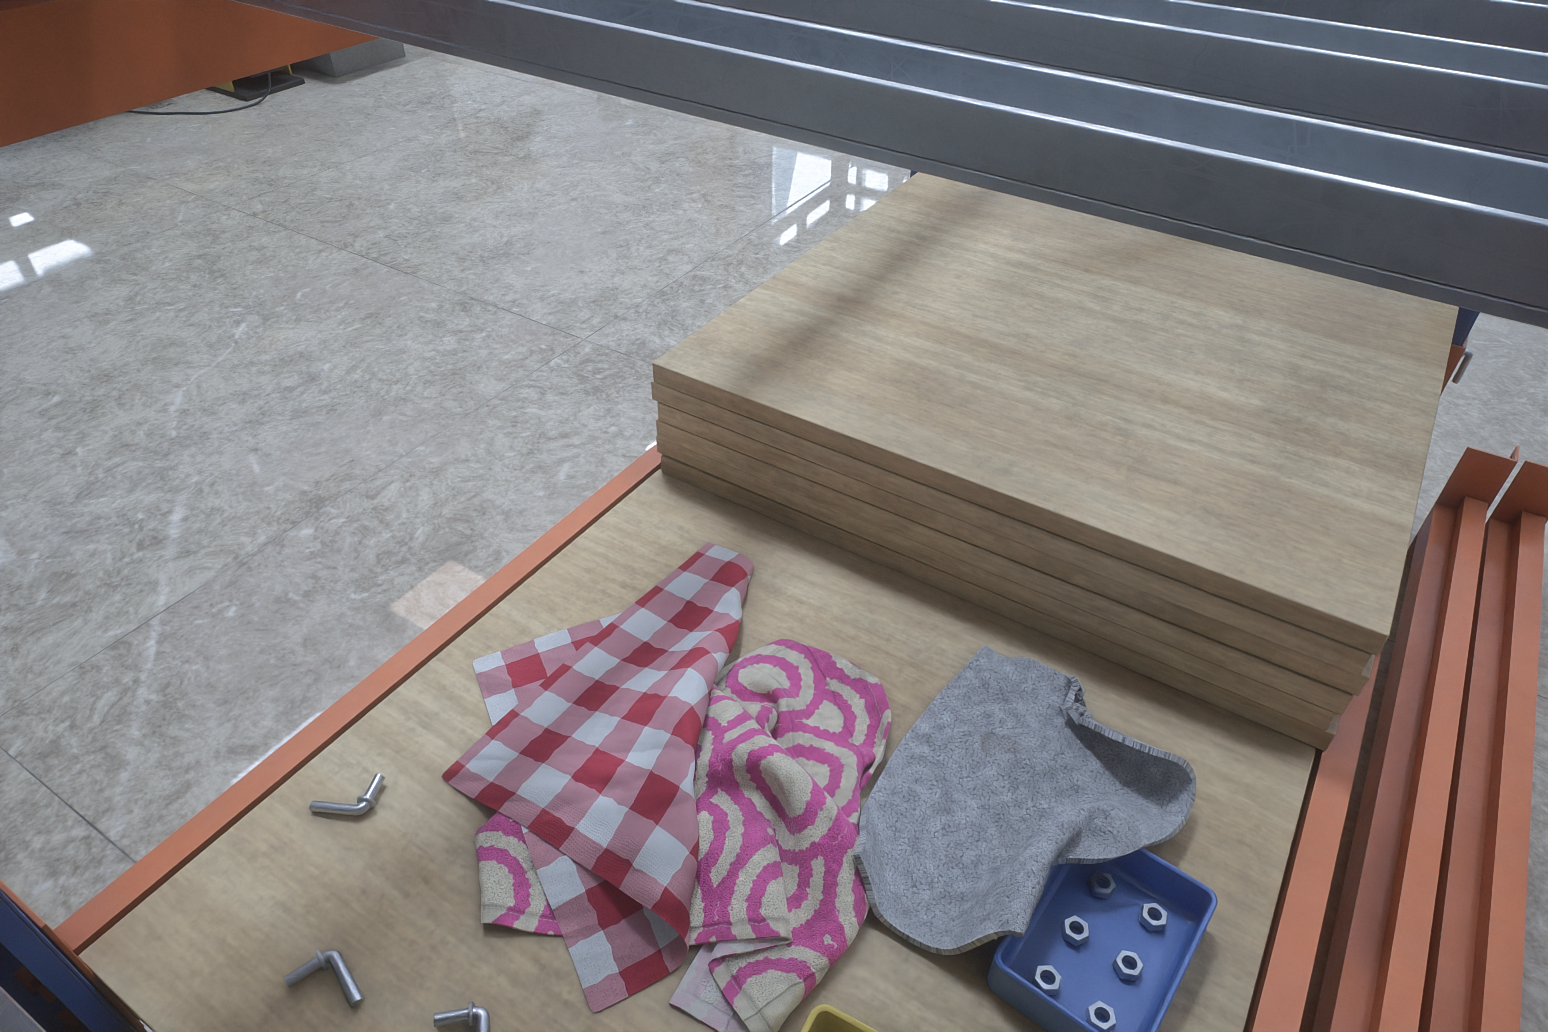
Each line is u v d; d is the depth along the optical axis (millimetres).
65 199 1721
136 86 385
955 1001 512
